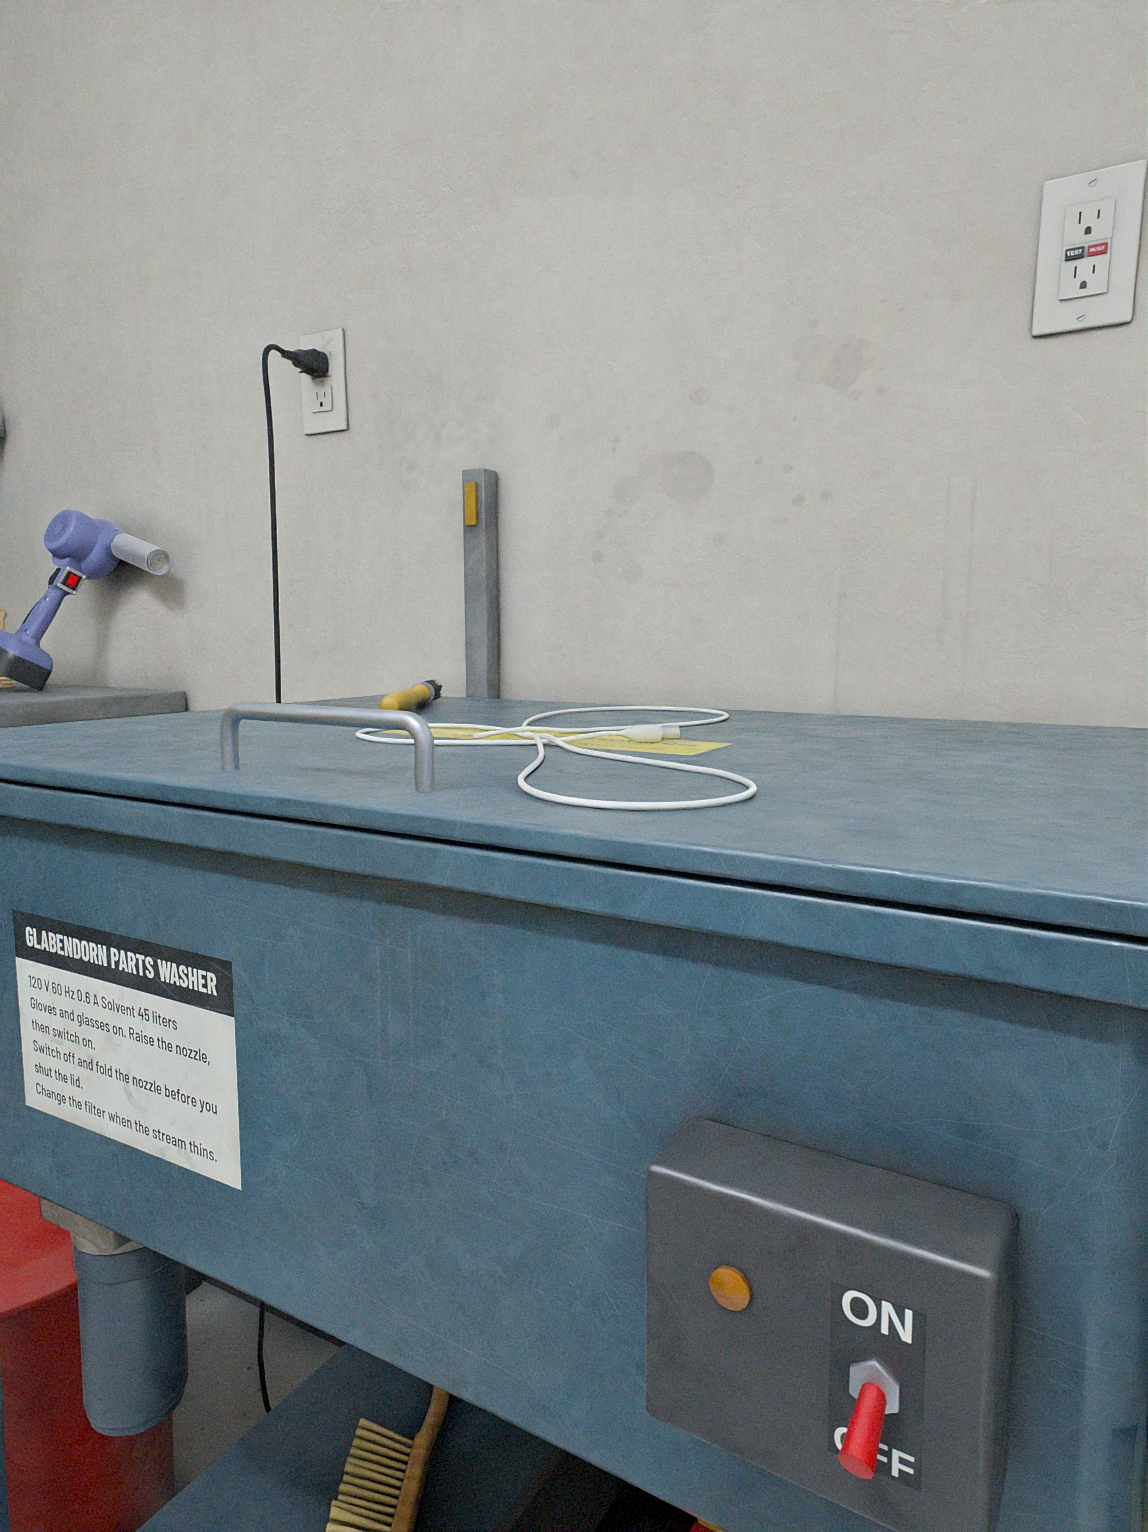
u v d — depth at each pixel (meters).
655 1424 0.432
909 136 0.853
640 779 0.528
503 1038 0.450
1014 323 0.829
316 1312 0.536
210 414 1.318
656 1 0.950
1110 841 0.380
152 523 1.402
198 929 0.549
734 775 0.517
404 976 0.476
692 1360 0.365
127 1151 0.607
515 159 1.045
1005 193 0.822
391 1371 1.118
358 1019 0.495
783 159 0.907
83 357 1.431
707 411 0.971
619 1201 0.428
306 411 1.226
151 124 1.305
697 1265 0.359
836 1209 0.338
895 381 0.880
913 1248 0.319
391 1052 0.486
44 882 0.618
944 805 0.454
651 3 0.953
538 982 0.436
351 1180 0.511
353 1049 0.499
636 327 0.998
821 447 0.919
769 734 0.741
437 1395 1.045
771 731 0.761
